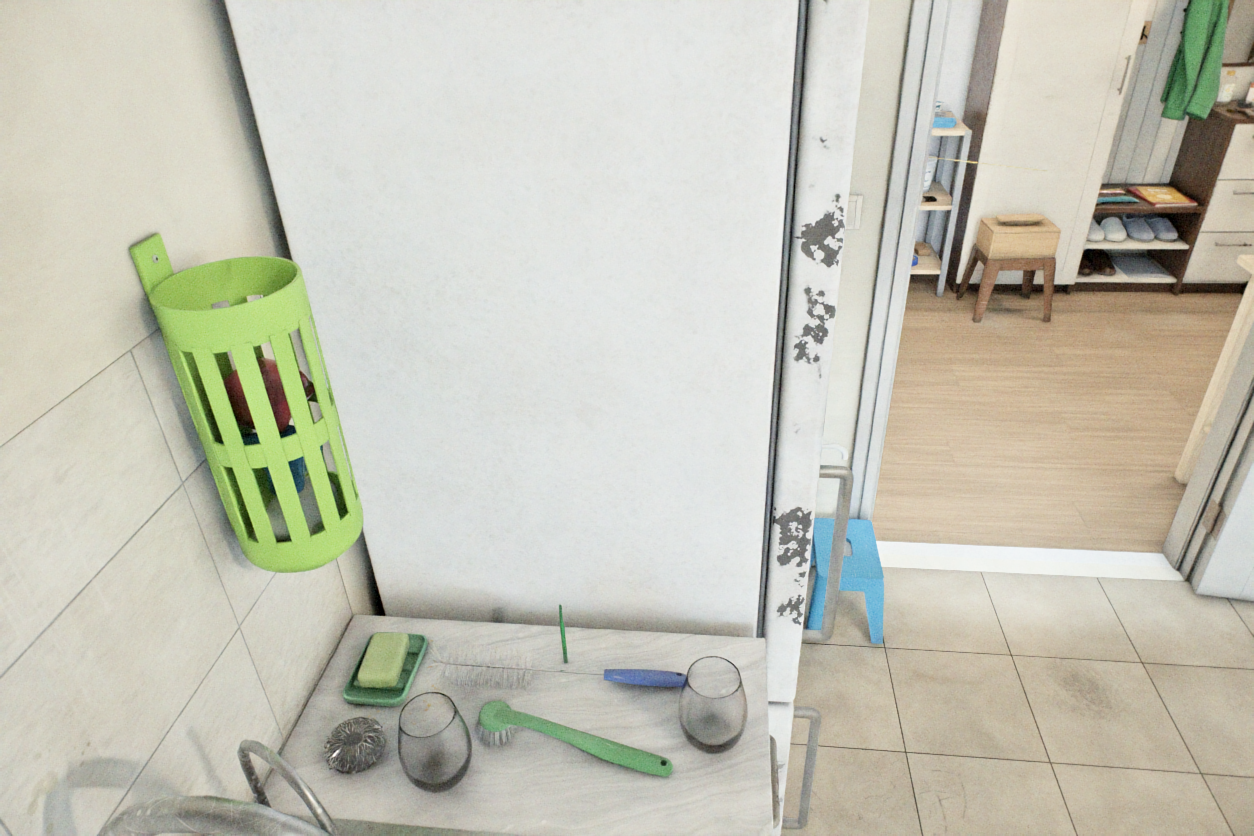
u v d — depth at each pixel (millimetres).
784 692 1251
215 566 888
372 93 851
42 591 659
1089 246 4076
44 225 650
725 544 1112
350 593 1215
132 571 760
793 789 1942
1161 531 2657
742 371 971
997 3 3687
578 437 1048
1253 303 2503
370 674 1081
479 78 831
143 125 757
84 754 708
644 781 973
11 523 628
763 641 1148
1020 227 3823
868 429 2297
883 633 2339
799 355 952
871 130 1900
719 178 856
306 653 1089
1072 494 2835
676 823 927
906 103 1844
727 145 838
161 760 807
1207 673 2178
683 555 1131
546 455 1068
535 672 1118
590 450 1056
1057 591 2451
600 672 1113
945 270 4169
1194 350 3661
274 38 833
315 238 944
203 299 821
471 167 880
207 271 815
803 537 1091
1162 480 2882
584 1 783
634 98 824
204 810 541
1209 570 2360
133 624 763
